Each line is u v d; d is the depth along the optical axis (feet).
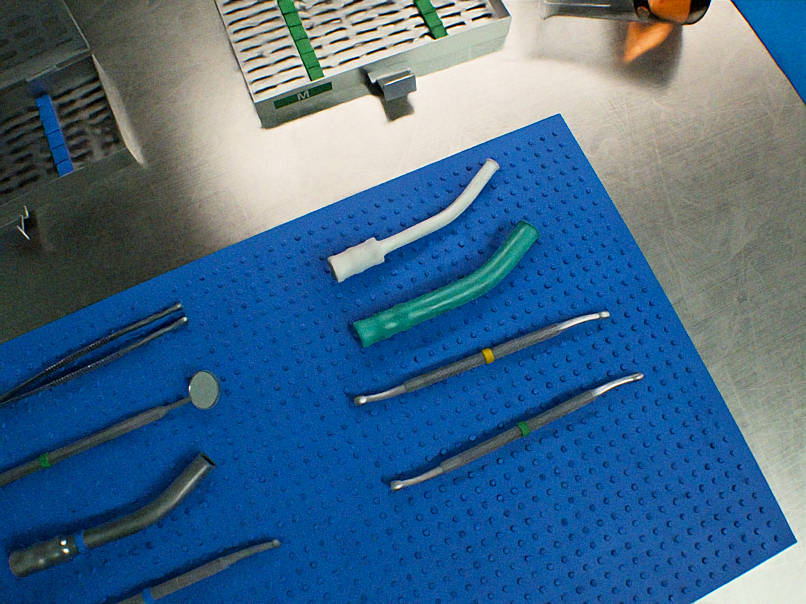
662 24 1.437
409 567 1.116
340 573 1.114
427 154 1.343
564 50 1.415
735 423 1.181
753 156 1.343
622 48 1.417
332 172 1.333
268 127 1.362
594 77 1.395
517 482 1.155
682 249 1.285
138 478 1.158
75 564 1.115
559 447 1.172
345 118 1.367
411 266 1.267
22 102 1.368
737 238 1.291
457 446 1.169
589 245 1.278
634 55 1.412
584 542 1.126
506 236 1.284
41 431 1.181
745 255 1.281
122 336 1.231
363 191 1.311
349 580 1.110
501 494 1.150
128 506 1.144
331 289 1.255
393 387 1.201
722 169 1.334
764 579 1.111
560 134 1.346
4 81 1.329
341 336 1.230
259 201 1.316
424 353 1.220
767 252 1.283
